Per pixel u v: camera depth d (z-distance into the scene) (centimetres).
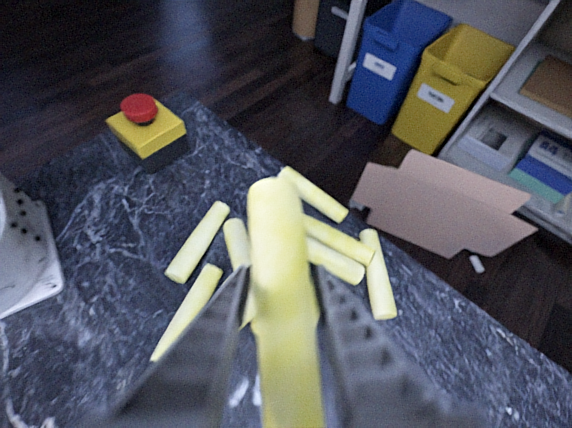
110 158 41.7
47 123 137.0
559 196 123.4
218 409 7.3
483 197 88.6
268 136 144.7
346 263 33.2
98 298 31.9
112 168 40.8
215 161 43.0
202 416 6.3
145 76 160.0
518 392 30.6
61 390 27.5
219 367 7.7
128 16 188.8
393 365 8.3
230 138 45.6
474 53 136.5
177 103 48.6
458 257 118.9
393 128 150.8
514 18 136.0
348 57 139.7
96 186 39.1
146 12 193.1
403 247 119.1
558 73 115.1
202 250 33.9
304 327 11.2
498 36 143.8
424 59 118.9
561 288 115.7
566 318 109.5
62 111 141.7
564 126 102.0
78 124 138.3
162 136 38.1
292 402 10.1
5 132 132.2
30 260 30.3
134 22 185.9
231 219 35.6
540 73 113.9
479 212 93.6
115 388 27.9
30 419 26.2
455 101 121.4
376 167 97.5
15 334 29.5
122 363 29.0
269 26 196.9
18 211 30.5
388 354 8.5
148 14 192.0
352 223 39.5
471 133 134.4
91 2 193.7
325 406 28.6
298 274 11.9
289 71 173.2
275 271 11.7
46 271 32.4
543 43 131.4
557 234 128.4
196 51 175.6
